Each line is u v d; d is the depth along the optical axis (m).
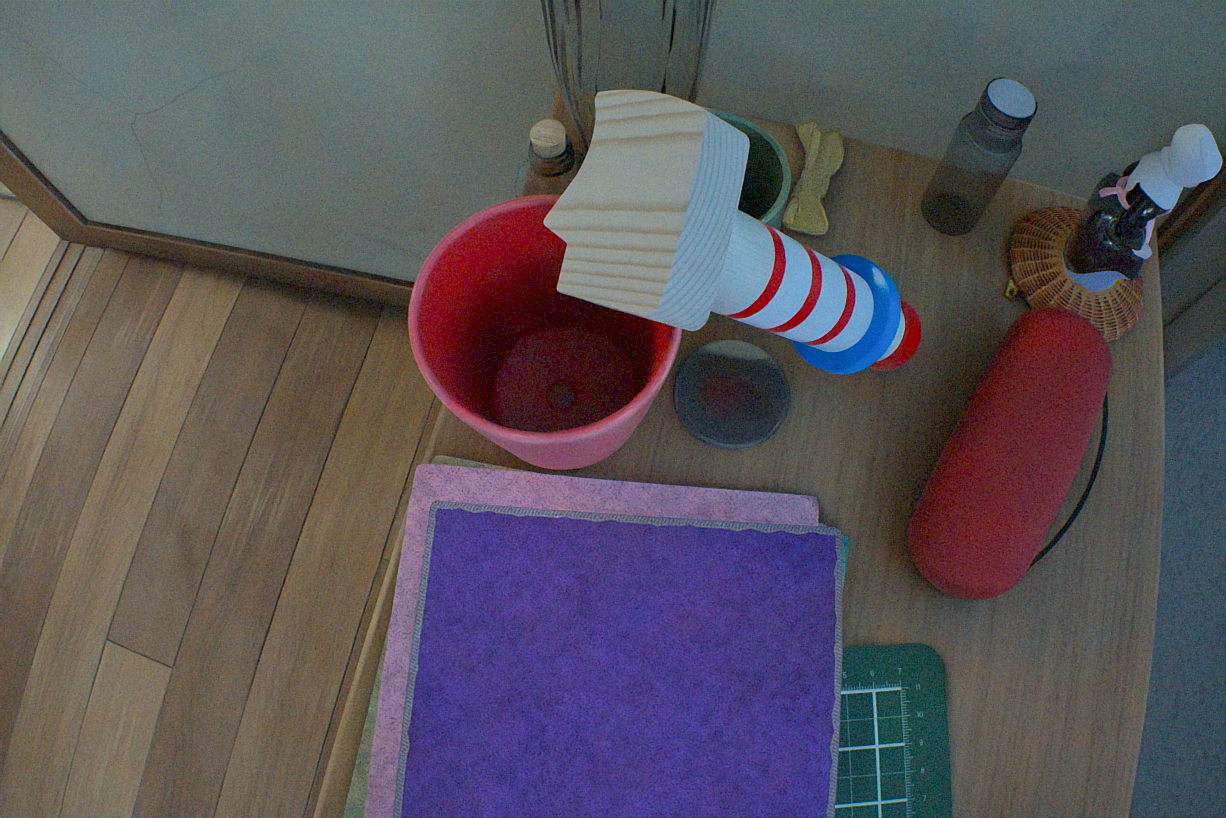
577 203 0.299
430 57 0.566
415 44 0.555
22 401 0.980
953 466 0.351
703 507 0.373
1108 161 0.479
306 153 0.730
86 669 0.848
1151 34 0.374
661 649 0.347
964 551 0.333
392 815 0.326
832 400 0.397
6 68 0.672
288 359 0.986
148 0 0.550
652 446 0.391
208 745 0.819
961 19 0.416
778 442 0.390
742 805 0.321
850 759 0.334
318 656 0.856
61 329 1.015
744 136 0.270
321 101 0.645
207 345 0.997
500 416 0.391
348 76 0.606
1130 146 0.459
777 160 0.355
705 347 0.402
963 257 0.425
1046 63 0.424
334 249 0.918
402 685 0.347
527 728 0.338
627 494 0.376
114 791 0.796
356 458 0.938
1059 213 0.424
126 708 0.832
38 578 0.888
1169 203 0.326
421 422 0.952
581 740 0.335
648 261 0.265
